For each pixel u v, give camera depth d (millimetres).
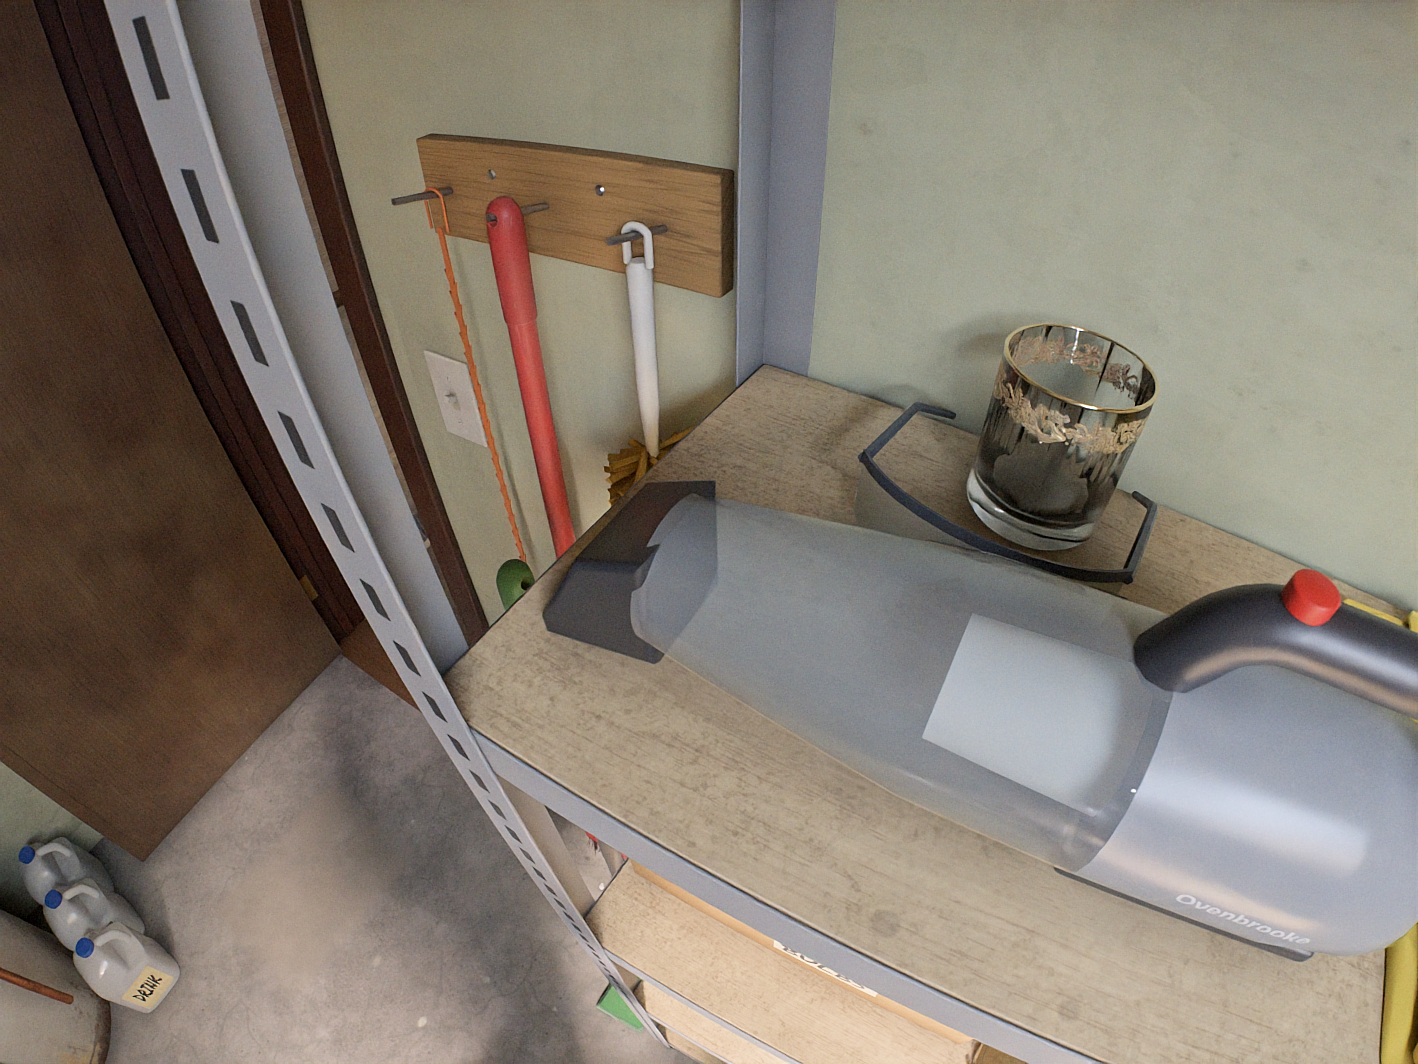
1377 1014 210
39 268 916
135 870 1473
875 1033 569
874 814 288
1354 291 294
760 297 477
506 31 446
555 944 1457
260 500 1592
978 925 255
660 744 311
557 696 326
